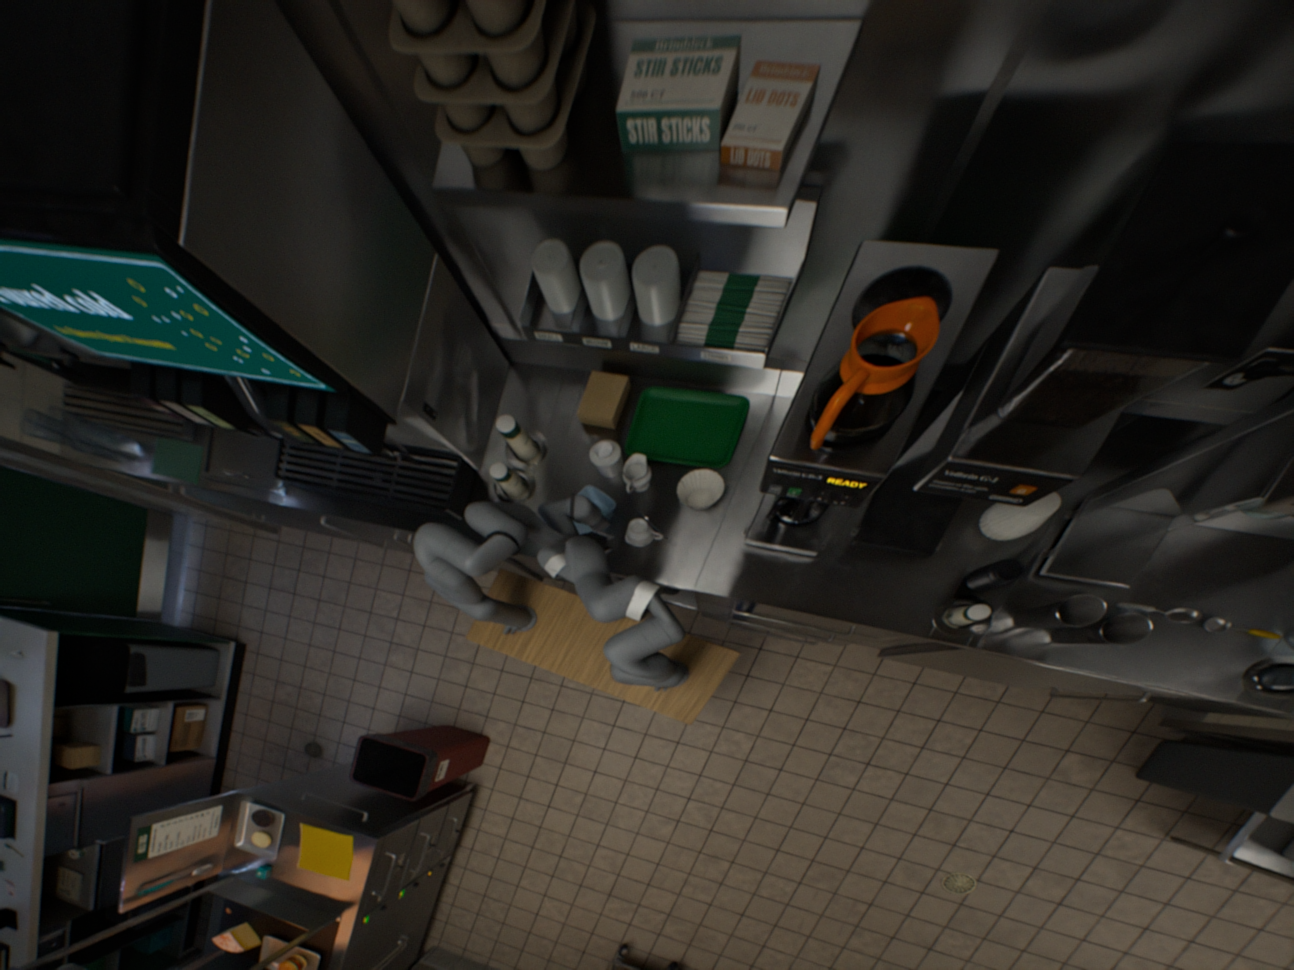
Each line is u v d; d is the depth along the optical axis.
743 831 2.334
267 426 1.077
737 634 2.171
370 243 0.831
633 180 0.594
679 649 1.328
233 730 2.939
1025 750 1.998
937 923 2.207
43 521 2.136
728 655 1.301
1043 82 0.536
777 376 1.107
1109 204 0.637
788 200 0.563
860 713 2.115
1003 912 2.135
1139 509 1.032
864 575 1.211
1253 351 0.797
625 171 0.594
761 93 0.531
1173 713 1.829
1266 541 1.027
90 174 0.561
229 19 0.571
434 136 0.760
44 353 1.406
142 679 2.349
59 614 2.291
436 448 1.281
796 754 2.210
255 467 1.527
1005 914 2.134
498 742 2.545
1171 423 0.965
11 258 0.693
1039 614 1.051
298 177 0.697
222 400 1.056
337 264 0.796
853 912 2.286
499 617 1.203
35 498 2.084
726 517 1.258
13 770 2.090
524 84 0.557
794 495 0.865
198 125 0.584
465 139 0.587
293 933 1.887
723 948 2.473
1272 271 0.473
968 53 0.527
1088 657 1.137
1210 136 0.547
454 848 2.733
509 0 0.458
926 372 0.688
